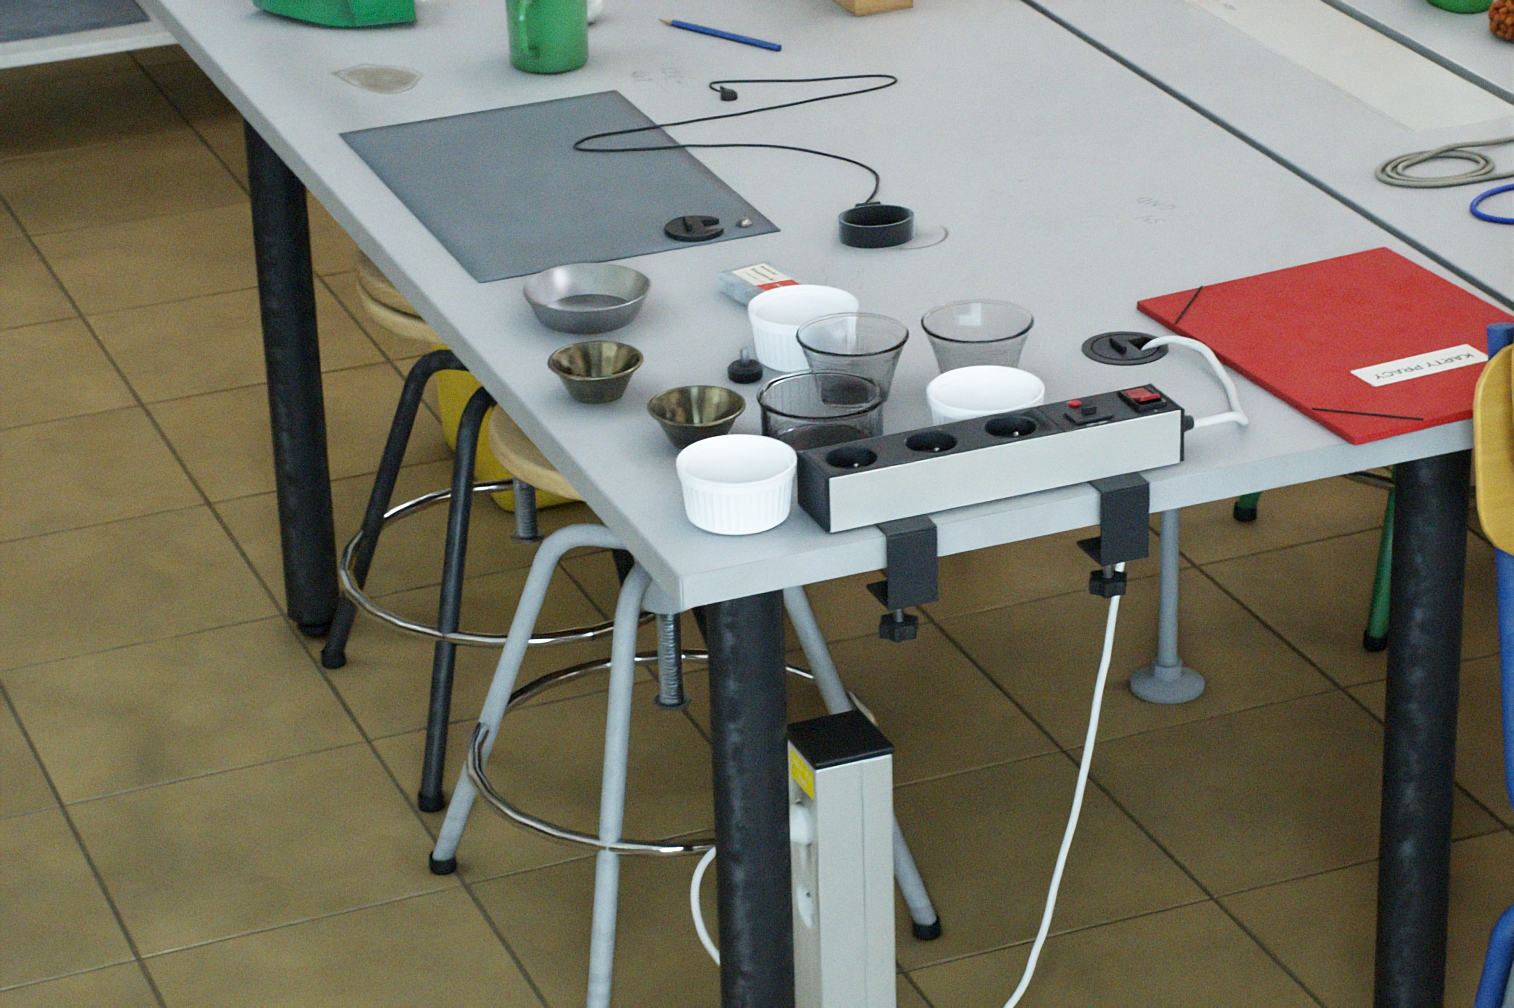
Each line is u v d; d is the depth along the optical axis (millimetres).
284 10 4034
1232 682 4249
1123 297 3295
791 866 3384
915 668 4301
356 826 4024
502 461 3592
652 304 3315
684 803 4045
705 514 2896
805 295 3222
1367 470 4731
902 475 2896
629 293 3314
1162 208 3481
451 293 3352
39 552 4640
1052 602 4437
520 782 4097
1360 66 3808
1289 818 3980
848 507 2889
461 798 3886
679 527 2915
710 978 3738
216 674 4341
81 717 4260
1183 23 3945
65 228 5612
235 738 4205
